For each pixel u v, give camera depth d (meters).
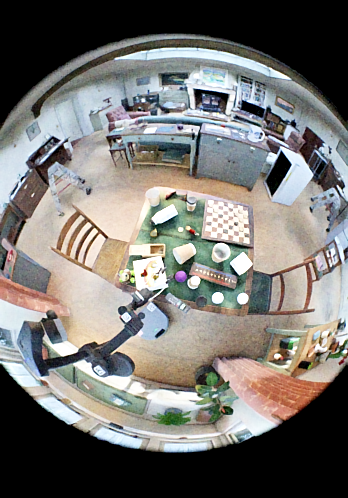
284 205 1.996
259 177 2.255
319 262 1.318
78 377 0.683
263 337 1.251
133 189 2.144
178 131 1.548
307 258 1.512
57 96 0.941
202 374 0.986
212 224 1.014
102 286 1.564
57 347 0.924
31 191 1.912
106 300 1.498
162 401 0.681
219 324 1.372
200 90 3.277
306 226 1.830
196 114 2.676
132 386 0.868
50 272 1.615
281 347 0.956
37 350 0.147
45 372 0.117
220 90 2.579
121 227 1.873
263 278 1.100
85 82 1.347
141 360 1.216
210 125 1.530
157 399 0.696
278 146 1.996
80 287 1.552
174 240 0.984
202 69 1.891
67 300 1.474
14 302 0.550
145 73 2.496
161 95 3.416
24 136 0.984
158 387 0.967
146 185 2.167
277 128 3.395
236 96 2.922
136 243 0.982
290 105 1.984
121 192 2.131
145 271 0.852
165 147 2.267
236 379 0.626
